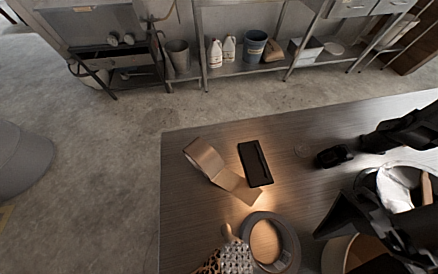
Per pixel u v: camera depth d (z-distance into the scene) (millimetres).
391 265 197
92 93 1695
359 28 2061
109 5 956
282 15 1635
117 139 1377
